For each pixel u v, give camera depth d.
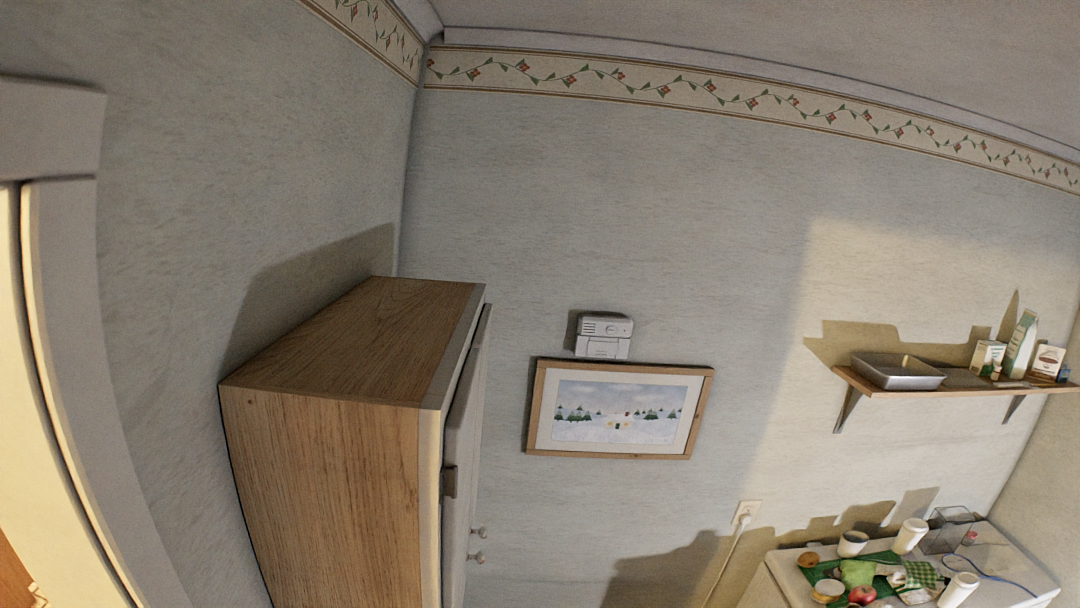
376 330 0.734
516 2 0.961
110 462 0.297
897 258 1.376
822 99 1.265
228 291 0.513
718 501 1.552
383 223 1.144
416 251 1.340
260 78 0.494
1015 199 1.339
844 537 1.491
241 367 0.547
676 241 1.351
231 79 0.438
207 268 0.466
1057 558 1.195
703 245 1.355
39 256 0.232
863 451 1.530
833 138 1.292
